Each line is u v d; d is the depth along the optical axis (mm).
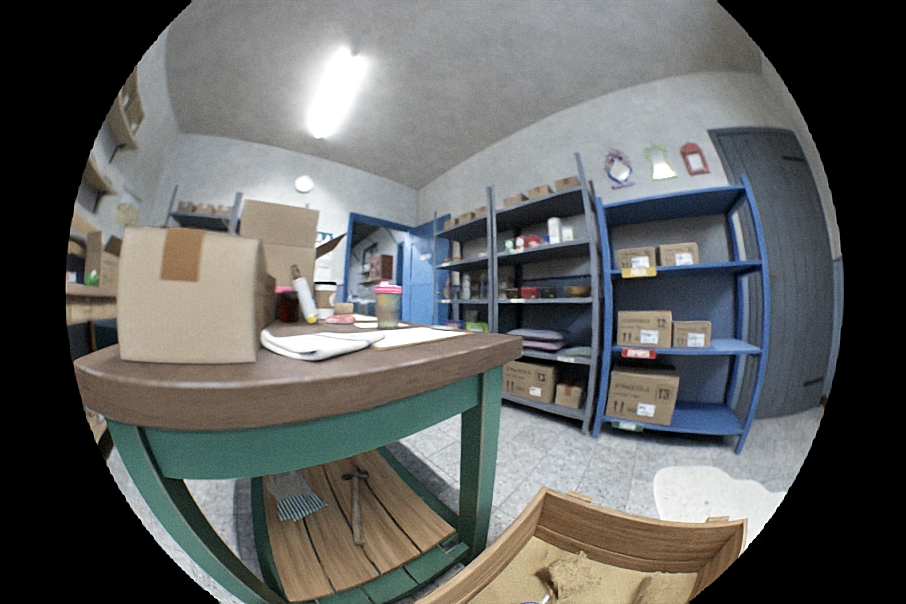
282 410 137
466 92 1532
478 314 2350
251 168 1692
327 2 482
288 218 640
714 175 731
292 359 203
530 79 1311
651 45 561
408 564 277
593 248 1138
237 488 418
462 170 2687
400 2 629
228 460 109
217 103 870
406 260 3280
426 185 3316
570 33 773
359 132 1983
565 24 708
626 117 1175
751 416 320
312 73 1076
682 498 330
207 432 101
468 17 782
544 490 335
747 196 414
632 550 146
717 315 790
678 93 753
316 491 455
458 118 1883
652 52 618
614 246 1380
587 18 595
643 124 1080
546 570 192
